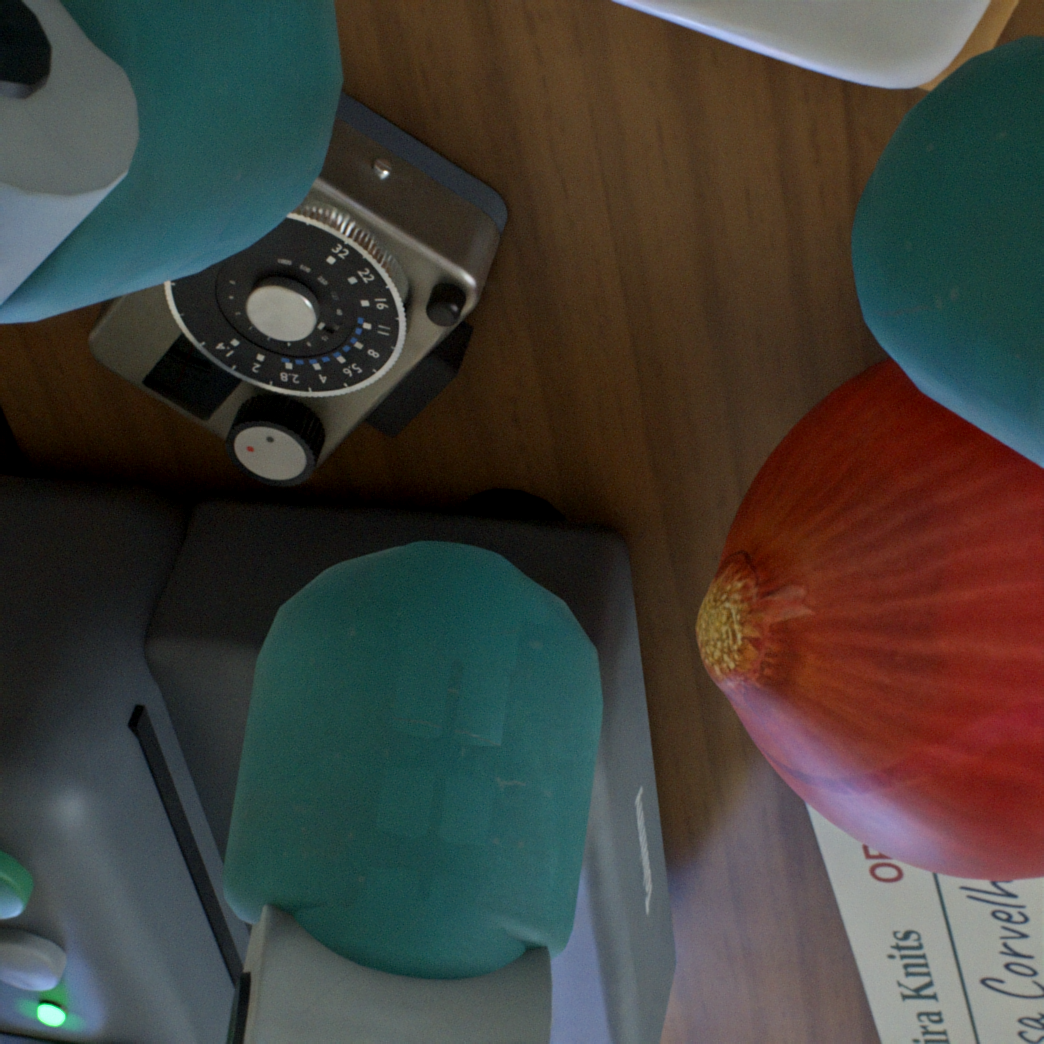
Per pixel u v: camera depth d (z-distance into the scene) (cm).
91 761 32.7
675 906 43.0
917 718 26.5
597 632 33.5
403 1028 10.4
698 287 31.8
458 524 35.0
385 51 29.9
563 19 29.0
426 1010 10.5
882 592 26.5
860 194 30.0
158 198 8.1
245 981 10.9
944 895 40.6
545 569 34.2
